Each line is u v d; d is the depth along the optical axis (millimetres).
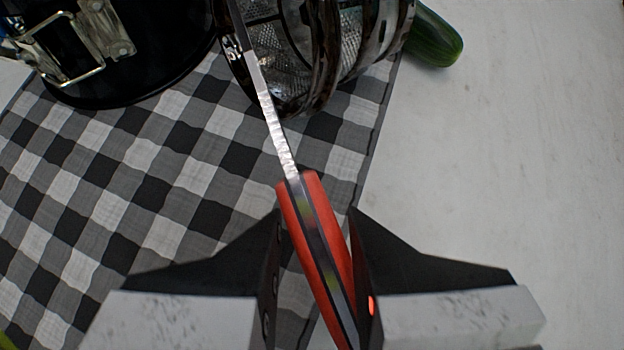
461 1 283
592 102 244
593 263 190
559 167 218
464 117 232
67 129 219
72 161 209
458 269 80
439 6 278
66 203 198
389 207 204
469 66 251
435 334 61
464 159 218
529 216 203
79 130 219
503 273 77
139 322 66
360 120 226
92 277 180
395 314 66
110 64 193
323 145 218
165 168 209
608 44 277
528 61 258
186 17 208
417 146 221
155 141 217
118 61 193
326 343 173
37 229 190
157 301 71
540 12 286
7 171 205
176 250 189
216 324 66
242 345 61
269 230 110
